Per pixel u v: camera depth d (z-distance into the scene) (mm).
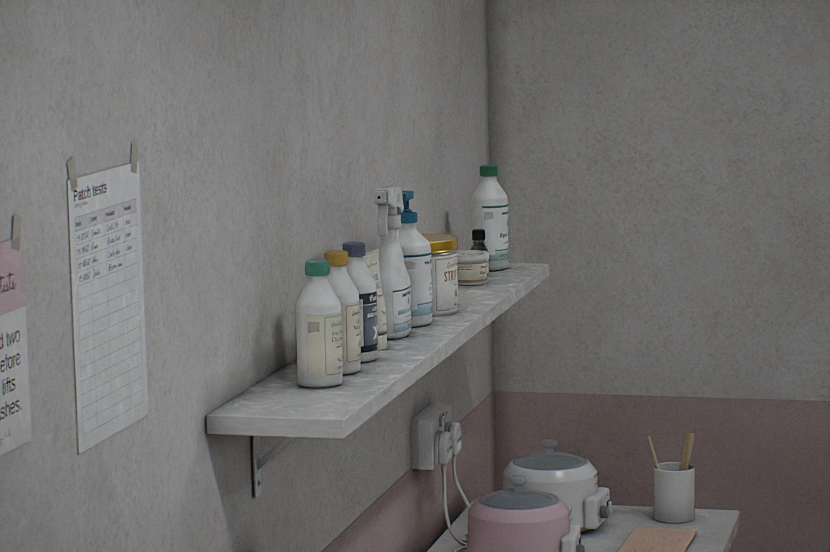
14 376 2276
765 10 4279
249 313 3006
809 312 4338
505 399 4507
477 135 4340
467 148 4258
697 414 4417
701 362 4402
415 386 3894
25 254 2301
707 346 4395
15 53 2270
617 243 4410
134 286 2594
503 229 4011
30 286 2314
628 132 4374
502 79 4419
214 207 2864
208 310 2847
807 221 4315
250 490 3022
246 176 2986
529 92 4410
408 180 3826
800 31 4268
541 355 4478
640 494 4467
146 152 2629
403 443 3819
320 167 3318
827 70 4266
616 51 4358
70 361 2418
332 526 3407
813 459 4375
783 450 4386
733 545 4436
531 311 4470
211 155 2850
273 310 3108
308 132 3256
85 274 2452
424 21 3918
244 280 2984
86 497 2467
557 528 3714
